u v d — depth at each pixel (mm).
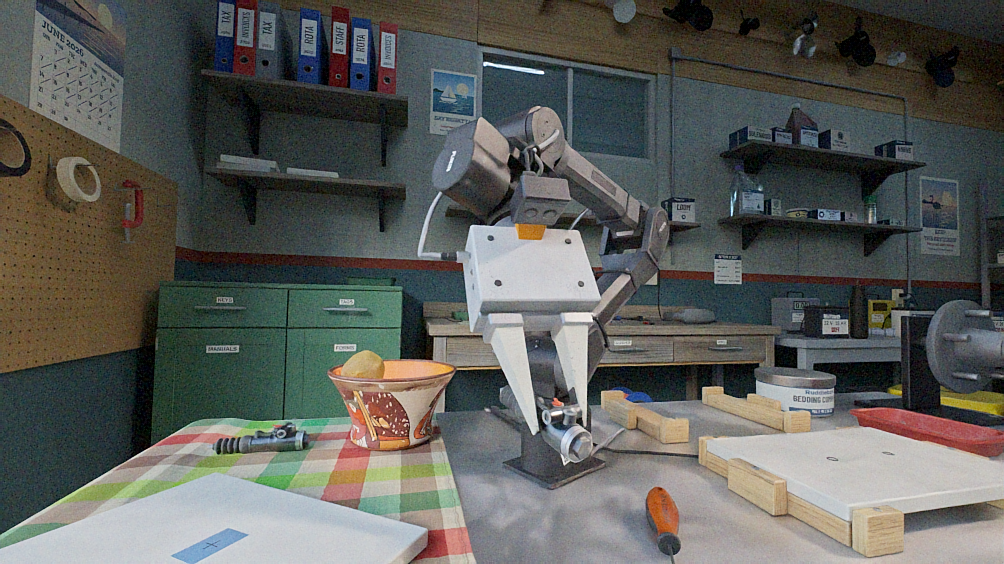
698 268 2576
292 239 2016
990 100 3290
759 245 2696
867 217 2775
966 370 732
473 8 2276
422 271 2163
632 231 632
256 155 1989
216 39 1717
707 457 510
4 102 961
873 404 815
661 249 636
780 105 2775
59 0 1119
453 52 2241
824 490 375
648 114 2573
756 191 2495
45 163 1070
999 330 2356
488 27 2294
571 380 349
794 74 2813
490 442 589
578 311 383
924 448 492
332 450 541
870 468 428
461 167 383
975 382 736
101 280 1278
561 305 371
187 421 1439
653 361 1805
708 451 510
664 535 330
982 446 551
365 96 1842
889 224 2793
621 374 2424
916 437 596
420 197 2173
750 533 367
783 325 2543
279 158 2014
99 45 1266
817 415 750
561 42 2399
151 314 1535
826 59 2886
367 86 1843
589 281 384
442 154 415
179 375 1438
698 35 2632
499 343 349
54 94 1111
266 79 1738
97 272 1260
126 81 1396
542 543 346
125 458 1444
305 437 537
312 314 1548
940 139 3138
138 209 1351
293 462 500
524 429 486
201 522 338
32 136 1032
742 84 2704
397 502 404
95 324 1262
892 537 340
